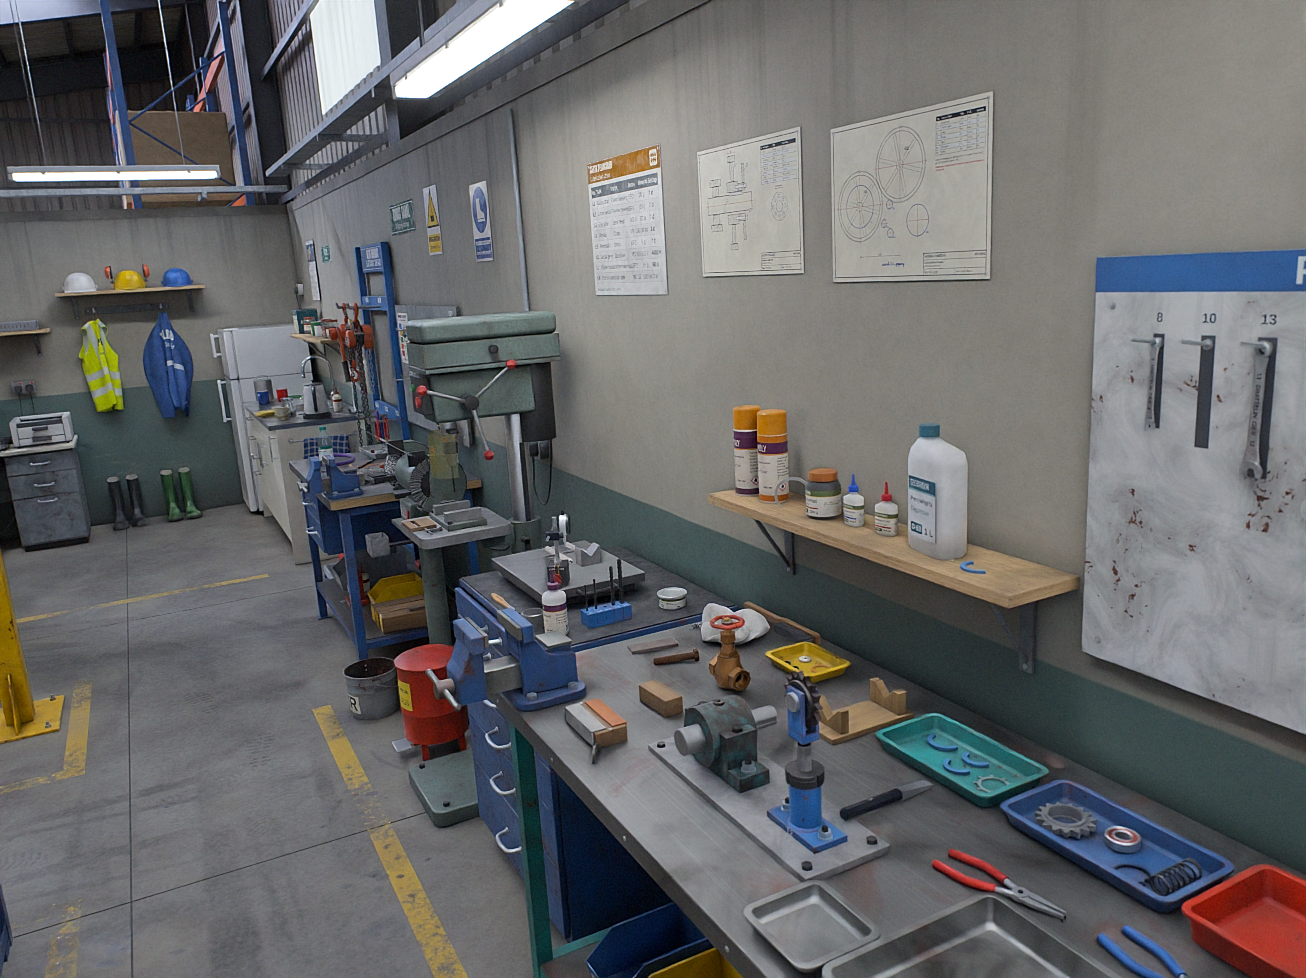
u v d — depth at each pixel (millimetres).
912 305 1830
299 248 7823
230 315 7974
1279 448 1258
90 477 7706
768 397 2297
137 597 5861
